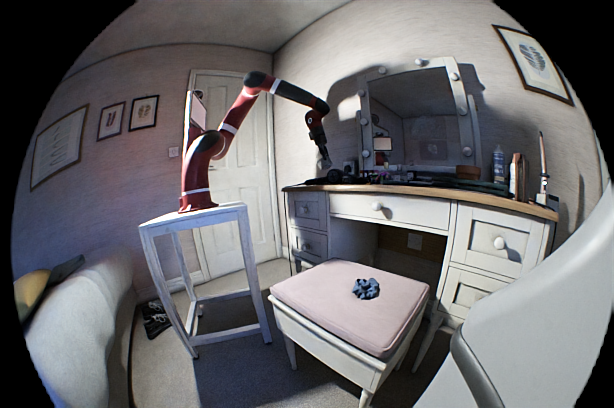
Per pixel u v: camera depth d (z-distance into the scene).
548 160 0.271
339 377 0.690
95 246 0.783
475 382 0.090
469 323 0.128
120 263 0.739
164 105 0.910
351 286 0.567
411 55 0.565
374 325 0.386
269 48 1.210
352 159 1.132
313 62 1.050
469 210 0.384
